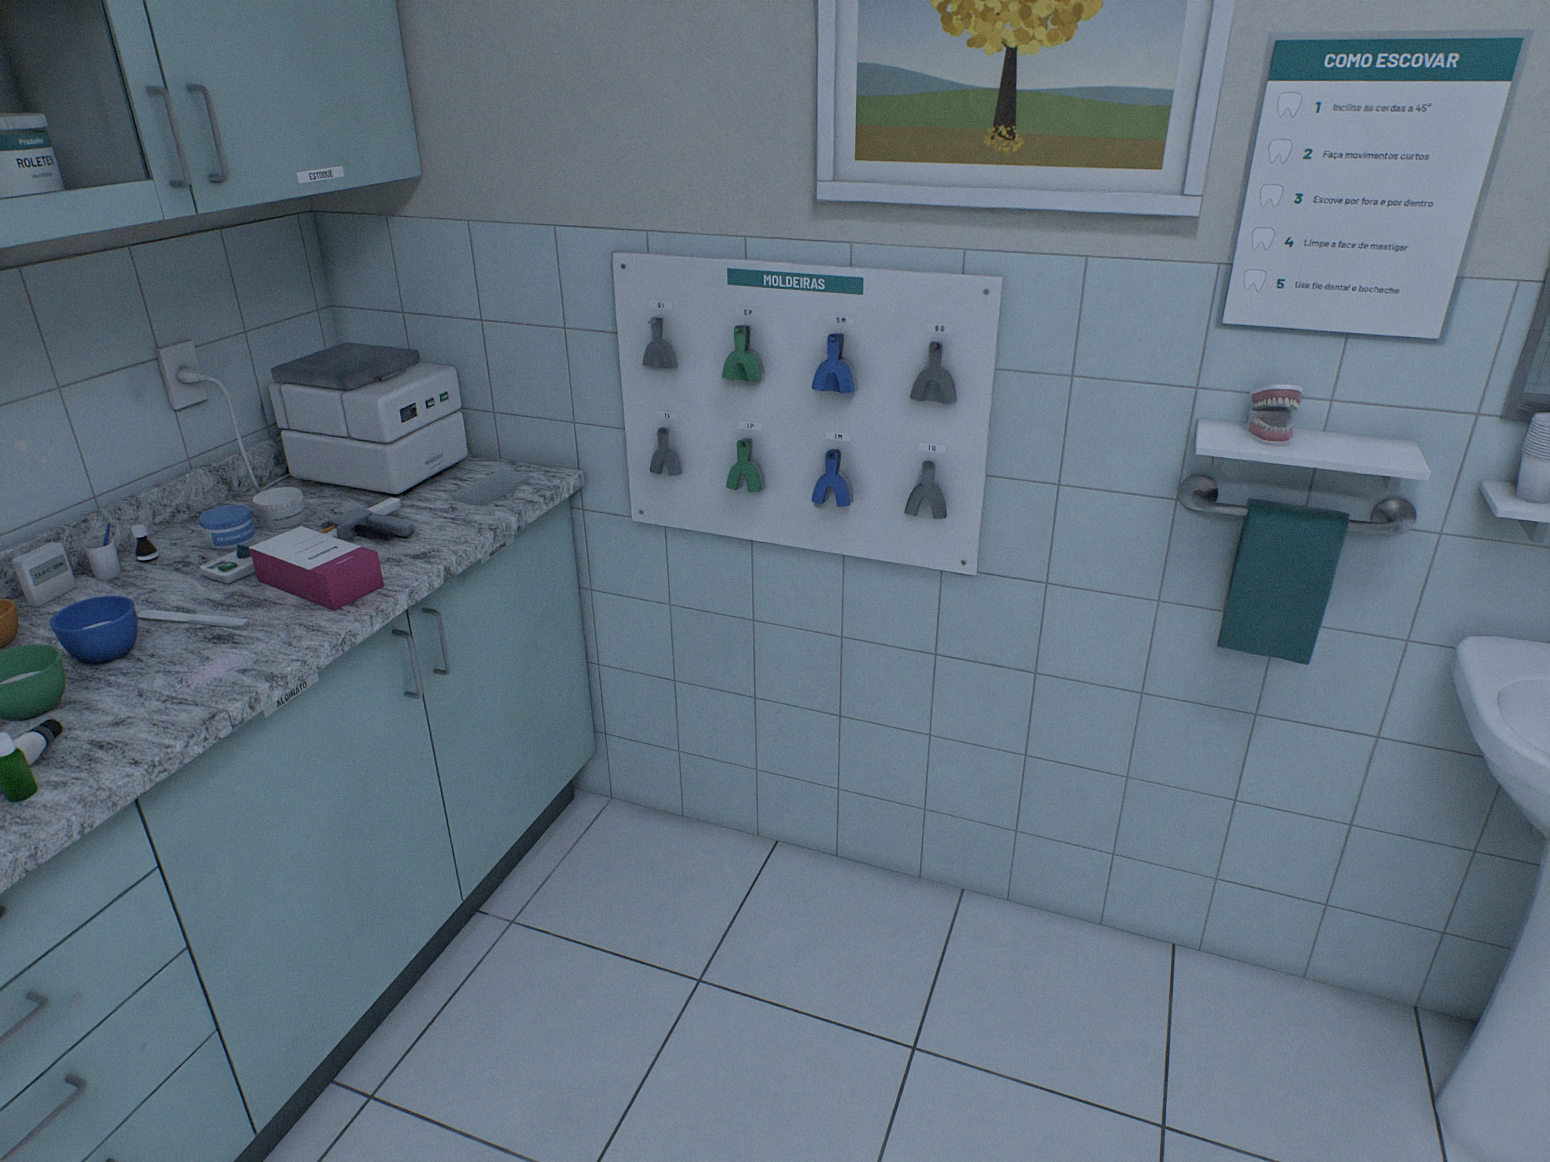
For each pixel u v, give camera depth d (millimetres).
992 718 2130
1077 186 1645
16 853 1184
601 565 2332
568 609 2336
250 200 1693
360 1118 1864
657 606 2324
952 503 1940
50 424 1758
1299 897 2049
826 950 2198
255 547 1741
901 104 1687
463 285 2147
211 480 2048
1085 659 1997
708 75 1793
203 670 1523
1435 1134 1823
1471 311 1531
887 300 1821
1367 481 1681
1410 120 1457
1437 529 1674
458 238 2104
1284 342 1638
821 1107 1876
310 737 1646
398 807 1880
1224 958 2172
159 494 1946
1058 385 1794
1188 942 2191
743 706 2357
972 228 1743
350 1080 1933
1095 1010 2058
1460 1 1394
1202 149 1551
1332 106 1482
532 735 2276
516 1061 1965
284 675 1518
